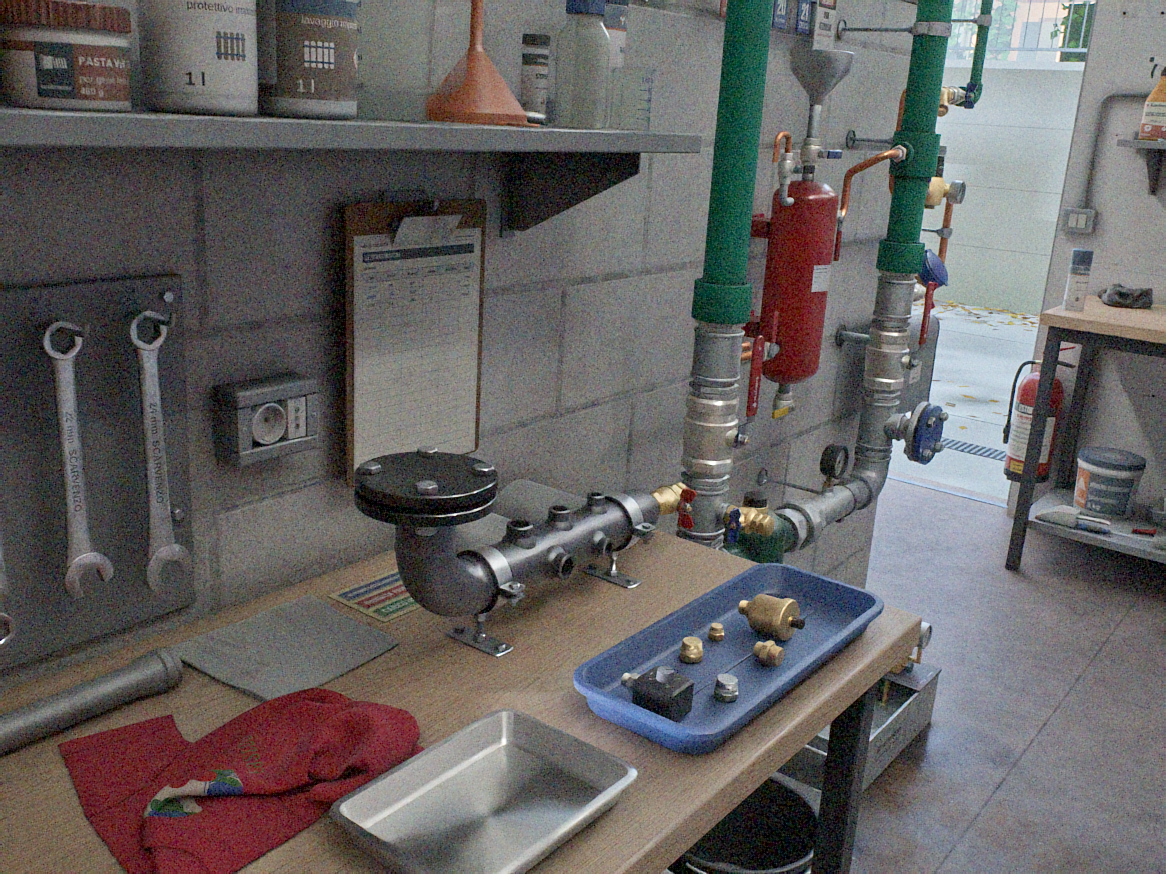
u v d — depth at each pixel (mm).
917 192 2064
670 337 1872
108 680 1021
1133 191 3863
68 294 1013
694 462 1661
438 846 869
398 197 1314
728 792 988
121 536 1111
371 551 1415
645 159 1702
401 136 989
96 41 770
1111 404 4040
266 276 1195
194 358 1147
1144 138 3701
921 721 2736
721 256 1577
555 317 1611
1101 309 3687
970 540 4063
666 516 1994
